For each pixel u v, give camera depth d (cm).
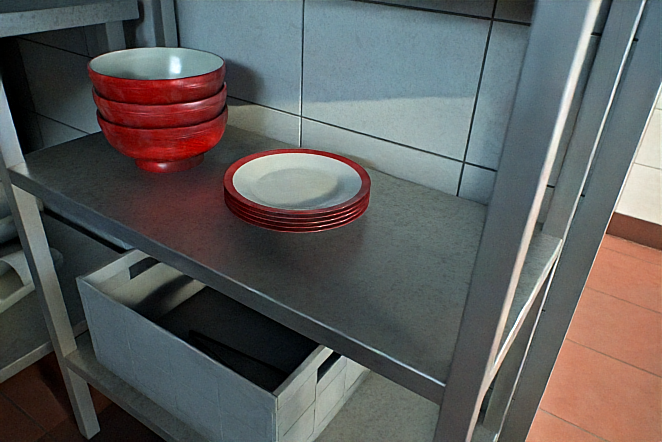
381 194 77.3
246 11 87.4
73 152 84.8
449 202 76.2
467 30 68.5
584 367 138.3
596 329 151.7
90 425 111.5
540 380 84.5
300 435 80.6
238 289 58.0
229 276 58.4
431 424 90.4
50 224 149.0
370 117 82.3
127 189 74.8
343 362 86.0
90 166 80.7
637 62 59.1
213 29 93.2
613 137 63.7
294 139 93.2
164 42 95.8
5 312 116.7
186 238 64.6
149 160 76.2
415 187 79.9
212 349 102.1
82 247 140.0
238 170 72.0
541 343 81.5
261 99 93.6
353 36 78.2
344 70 81.5
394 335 51.4
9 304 117.6
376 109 81.1
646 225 189.9
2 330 111.8
